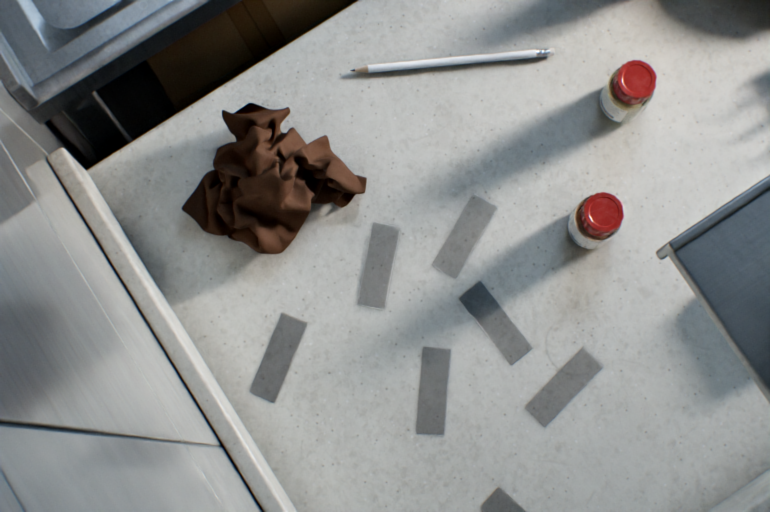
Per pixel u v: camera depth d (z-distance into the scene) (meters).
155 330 1.064
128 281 1.070
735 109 1.188
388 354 1.151
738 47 1.197
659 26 1.200
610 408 1.143
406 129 1.184
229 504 0.872
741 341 0.662
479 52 1.196
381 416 1.142
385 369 1.148
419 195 1.174
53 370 0.568
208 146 1.181
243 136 1.164
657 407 1.144
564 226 1.170
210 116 1.185
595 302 1.159
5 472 0.397
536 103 1.188
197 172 1.177
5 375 0.475
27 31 1.198
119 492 0.544
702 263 0.669
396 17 1.201
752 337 0.662
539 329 1.155
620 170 1.178
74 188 1.082
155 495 0.622
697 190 1.175
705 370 1.149
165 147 1.180
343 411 1.142
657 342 1.153
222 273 1.162
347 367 1.149
